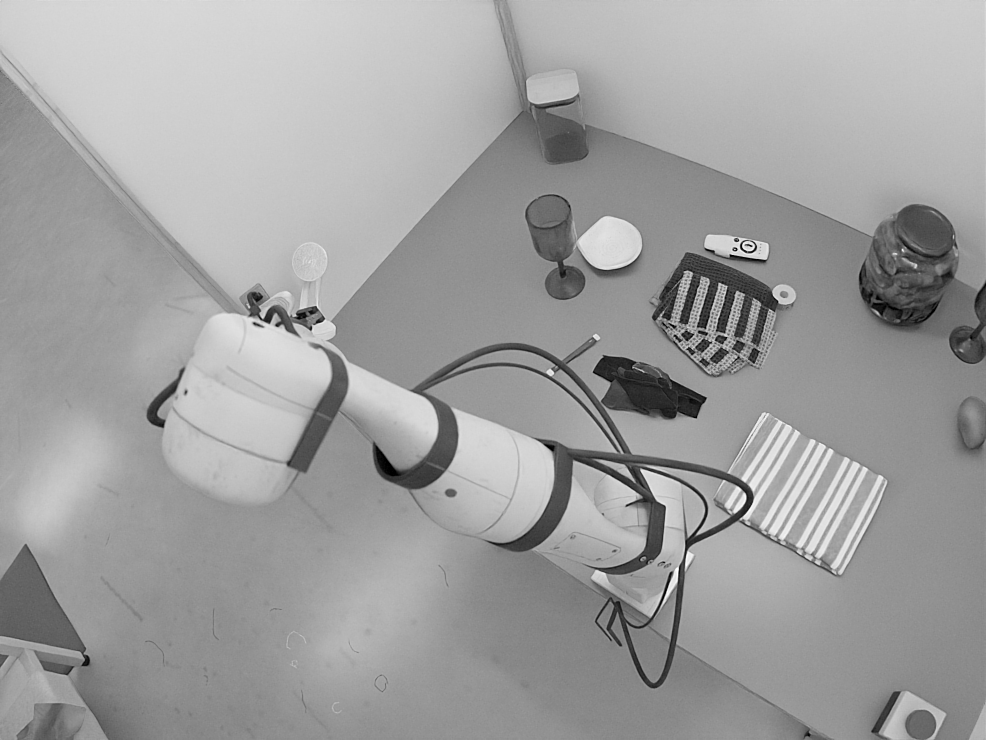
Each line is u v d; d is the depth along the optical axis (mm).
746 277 1061
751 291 1045
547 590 1603
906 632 760
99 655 1784
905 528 829
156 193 828
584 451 517
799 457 913
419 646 1606
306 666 1641
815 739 1170
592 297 1147
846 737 718
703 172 1225
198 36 754
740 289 1052
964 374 906
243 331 355
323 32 915
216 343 351
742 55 942
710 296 1038
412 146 1209
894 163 902
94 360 2426
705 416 994
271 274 1083
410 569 1713
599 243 1183
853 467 872
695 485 947
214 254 965
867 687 742
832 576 830
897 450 886
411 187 1265
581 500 522
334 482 1892
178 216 878
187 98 793
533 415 1066
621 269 1160
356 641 1647
